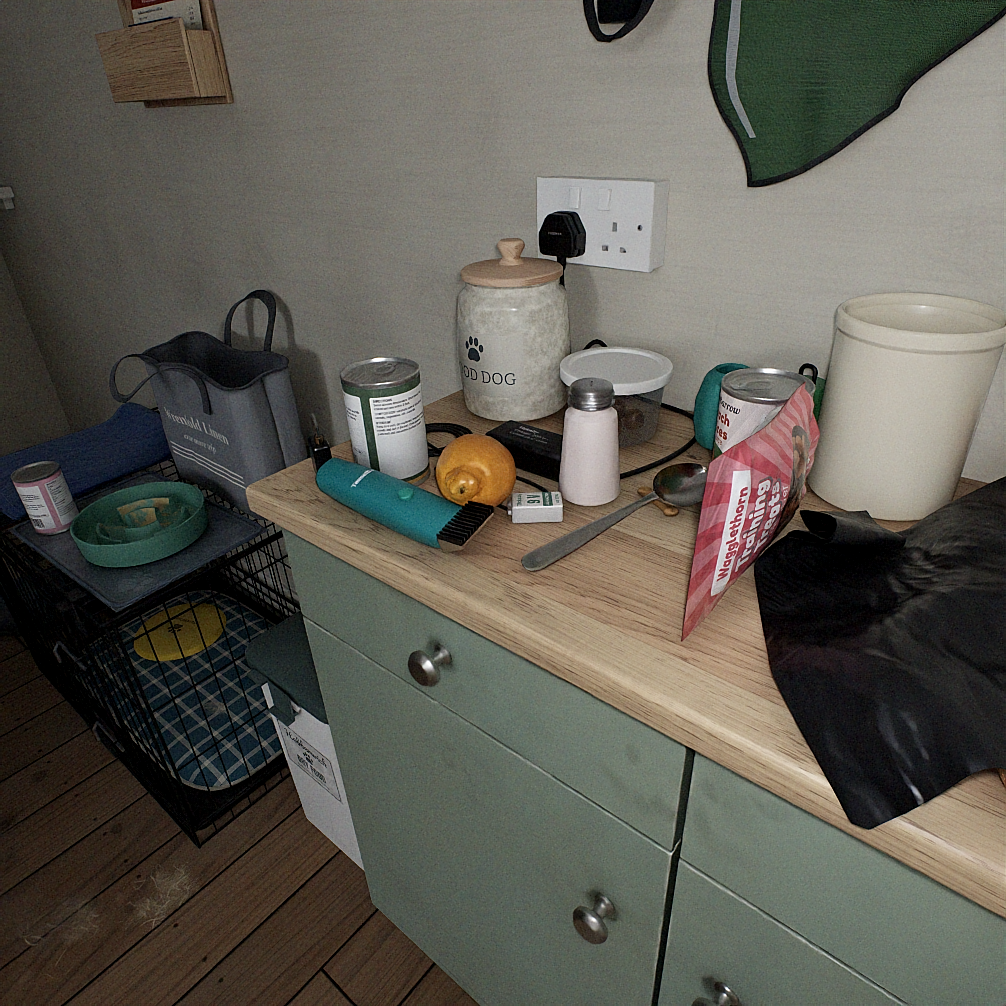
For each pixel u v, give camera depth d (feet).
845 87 1.758
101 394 6.745
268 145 3.579
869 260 2.041
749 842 1.511
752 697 1.390
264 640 3.715
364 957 3.622
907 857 1.163
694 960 1.843
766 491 1.496
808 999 1.604
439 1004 3.420
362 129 3.114
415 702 2.268
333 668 2.588
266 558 5.607
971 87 1.738
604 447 1.951
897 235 1.970
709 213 2.283
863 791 1.171
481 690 1.969
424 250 3.179
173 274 4.806
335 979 3.537
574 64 2.366
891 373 1.737
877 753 1.164
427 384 3.557
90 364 6.596
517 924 2.480
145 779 4.463
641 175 2.377
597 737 1.708
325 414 4.299
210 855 4.153
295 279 3.913
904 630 1.309
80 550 3.718
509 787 2.099
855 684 1.231
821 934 1.485
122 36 3.648
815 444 1.753
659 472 2.015
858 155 1.951
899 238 1.970
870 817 1.152
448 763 2.298
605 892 1.993
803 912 1.493
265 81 3.393
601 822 1.854
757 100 1.899
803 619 1.531
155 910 3.880
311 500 2.155
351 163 3.248
